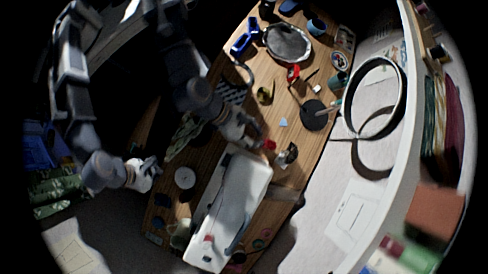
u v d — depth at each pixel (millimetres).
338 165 543
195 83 268
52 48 98
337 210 422
